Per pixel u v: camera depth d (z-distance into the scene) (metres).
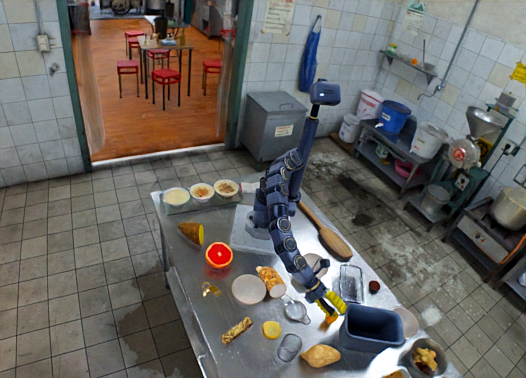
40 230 2.171
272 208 0.861
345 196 3.115
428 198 2.817
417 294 2.255
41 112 2.261
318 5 2.822
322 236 1.432
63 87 2.236
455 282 2.396
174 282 1.833
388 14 3.262
